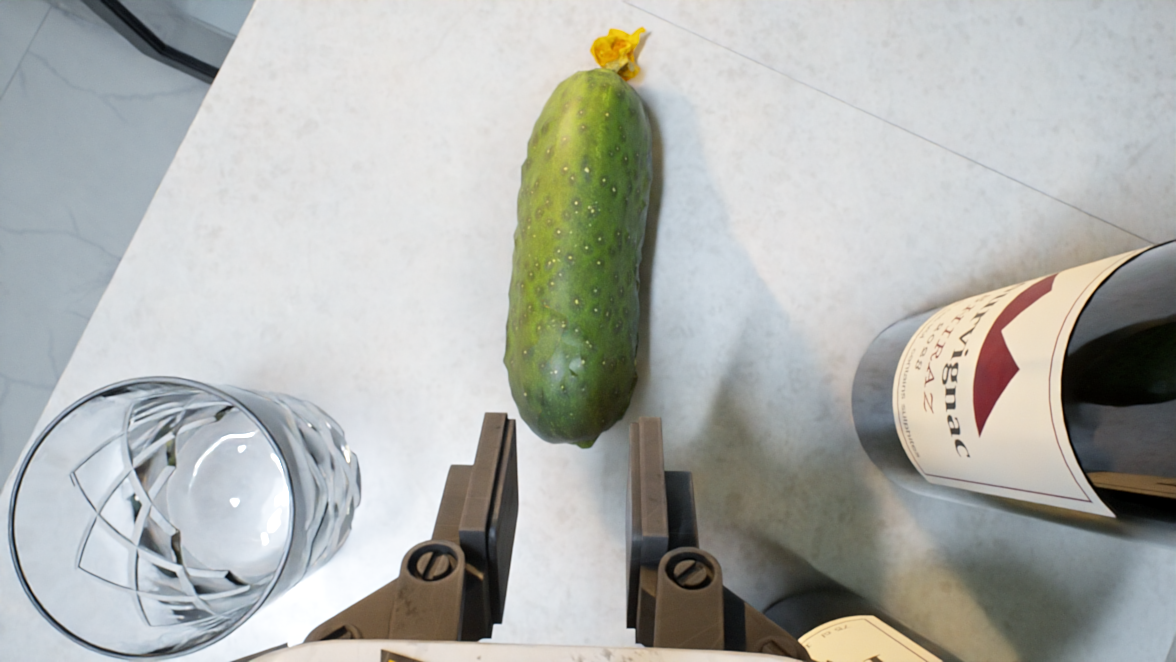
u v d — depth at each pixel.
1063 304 0.206
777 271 0.348
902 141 0.355
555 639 0.331
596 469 0.337
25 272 1.216
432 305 0.340
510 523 0.193
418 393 0.337
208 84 1.252
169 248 0.337
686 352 0.343
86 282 1.219
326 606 0.328
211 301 0.336
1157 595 0.343
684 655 0.128
